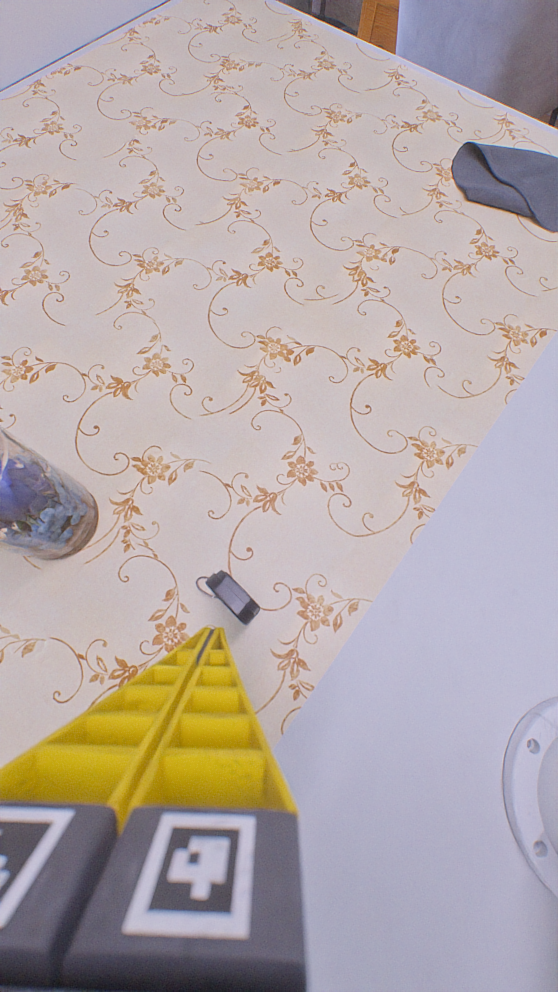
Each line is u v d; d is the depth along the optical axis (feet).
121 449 0.958
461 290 1.166
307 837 0.718
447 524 0.929
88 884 0.197
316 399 1.023
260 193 1.283
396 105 1.469
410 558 0.898
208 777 0.280
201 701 0.374
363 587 0.863
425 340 1.099
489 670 0.823
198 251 1.187
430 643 0.837
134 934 0.166
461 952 0.670
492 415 1.023
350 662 0.820
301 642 0.821
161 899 0.179
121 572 0.858
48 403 0.995
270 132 1.392
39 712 0.763
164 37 1.576
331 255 1.198
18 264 1.148
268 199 1.274
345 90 1.491
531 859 0.691
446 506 0.944
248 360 1.058
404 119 1.441
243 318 1.106
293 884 0.187
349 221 1.251
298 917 0.174
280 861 0.198
